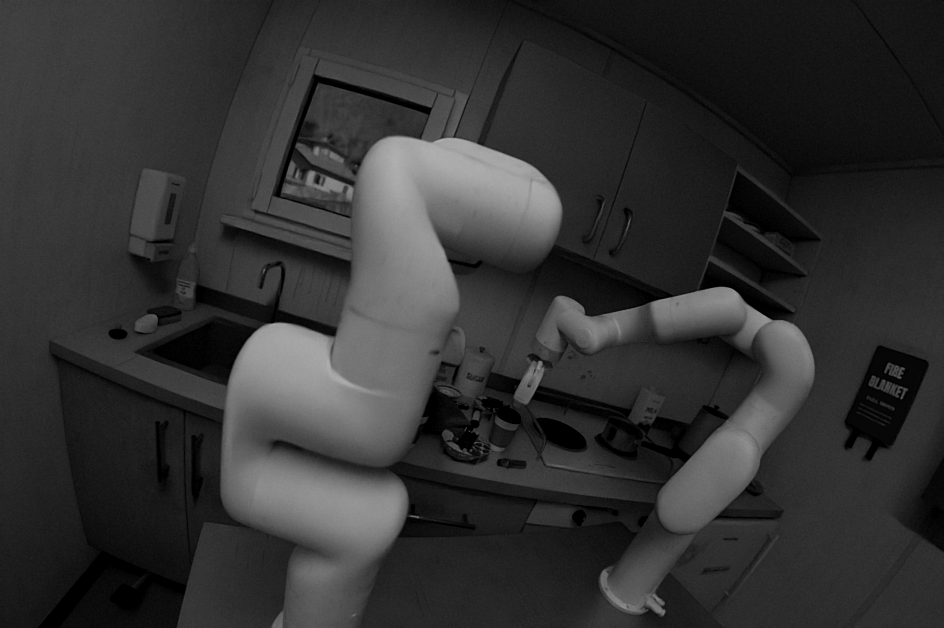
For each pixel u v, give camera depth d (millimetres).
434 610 482
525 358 1363
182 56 666
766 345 468
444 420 958
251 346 244
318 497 269
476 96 1097
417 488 781
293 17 930
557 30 1061
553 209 283
